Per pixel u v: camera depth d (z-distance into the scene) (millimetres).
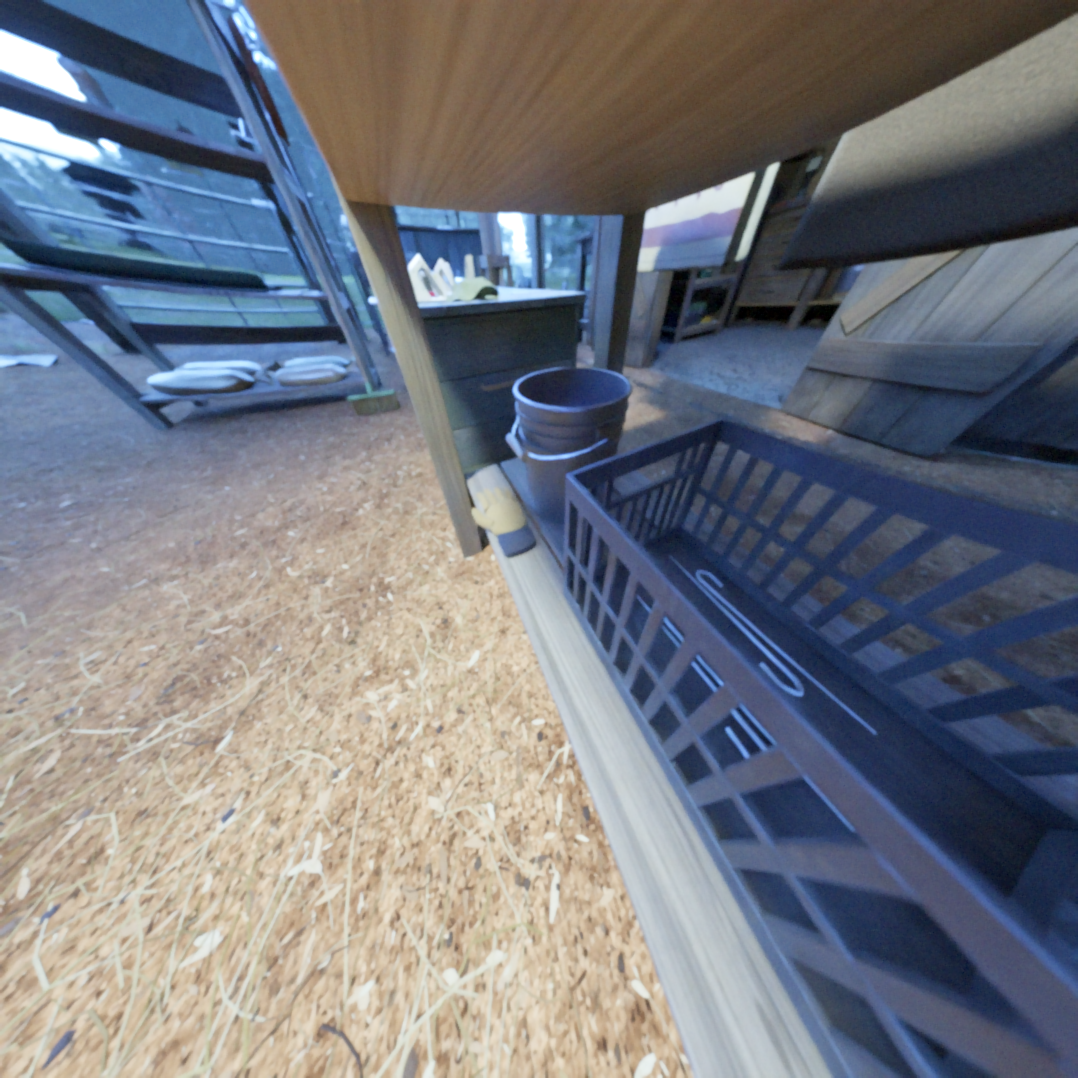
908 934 234
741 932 231
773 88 208
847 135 495
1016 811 281
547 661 376
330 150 250
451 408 807
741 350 2655
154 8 31674
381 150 242
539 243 1480
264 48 42117
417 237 2828
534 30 134
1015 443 1107
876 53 205
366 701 583
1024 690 257
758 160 351
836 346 1298
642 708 297
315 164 41715
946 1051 210
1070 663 619
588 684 353
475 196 367
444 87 166
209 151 1363
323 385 1844
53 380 2253
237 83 1296
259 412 1888
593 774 292
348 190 354
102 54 1432
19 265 1356
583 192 375
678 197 468
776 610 400
